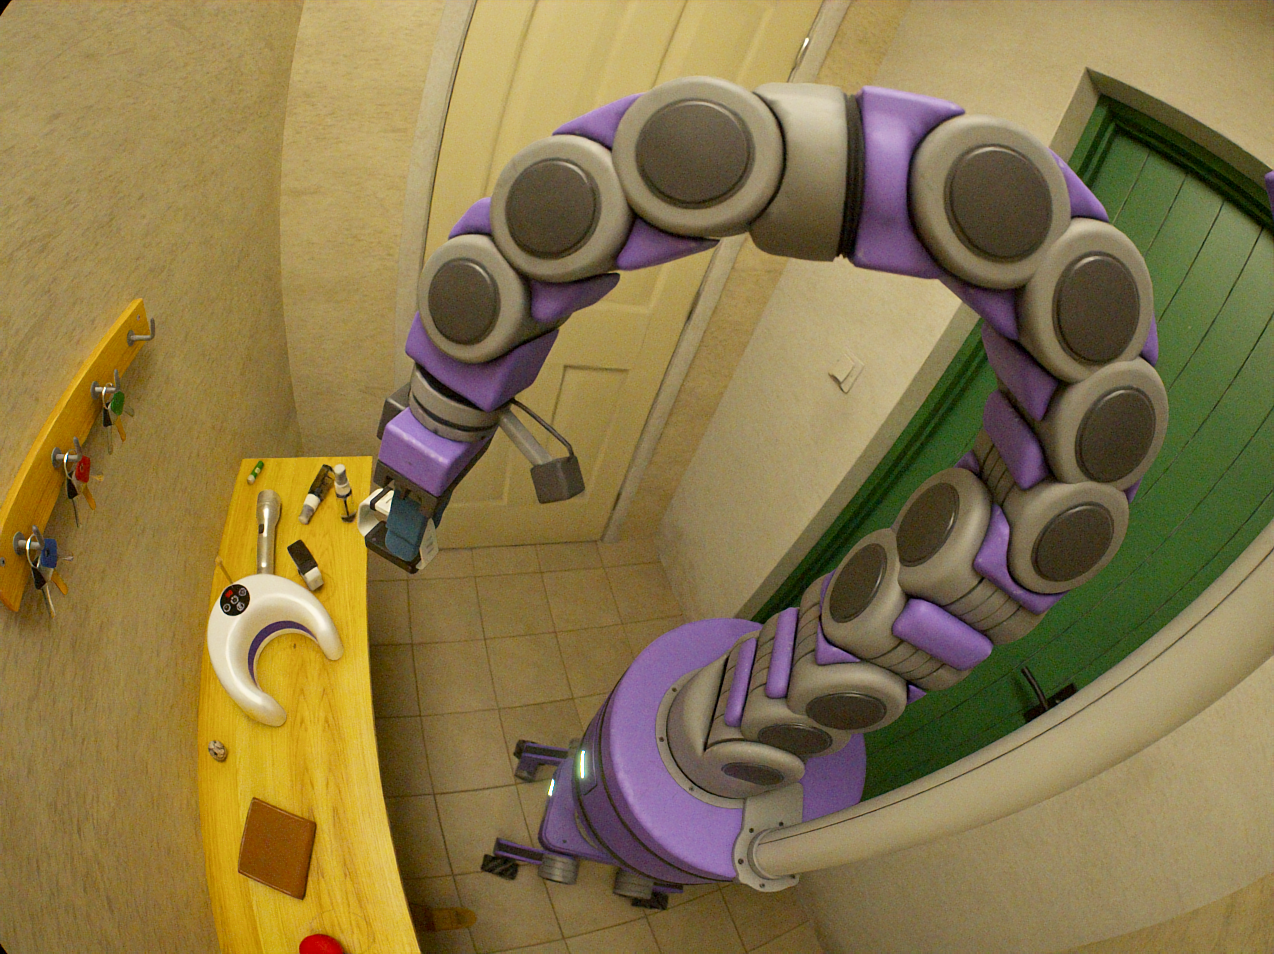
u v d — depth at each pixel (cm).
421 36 60.5
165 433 41.3
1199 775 34.8
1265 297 33.7
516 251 21.3
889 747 116.6
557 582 181.6
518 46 69.7
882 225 17.8
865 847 29.0
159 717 31.6
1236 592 10.6
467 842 107.7
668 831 42.6
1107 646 66.9
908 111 14.9
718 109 16.4
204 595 51.2
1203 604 12.6
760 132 16.7
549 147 18.7
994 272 16.7
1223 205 36.7
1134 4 27.9
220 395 59.4
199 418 51.8
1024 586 24.1
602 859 87.8
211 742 38.2
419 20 57.7
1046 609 24.6
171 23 15.7
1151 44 29.9
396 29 57.2
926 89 79.5
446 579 165.8
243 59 34.9
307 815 40.8
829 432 120.9
